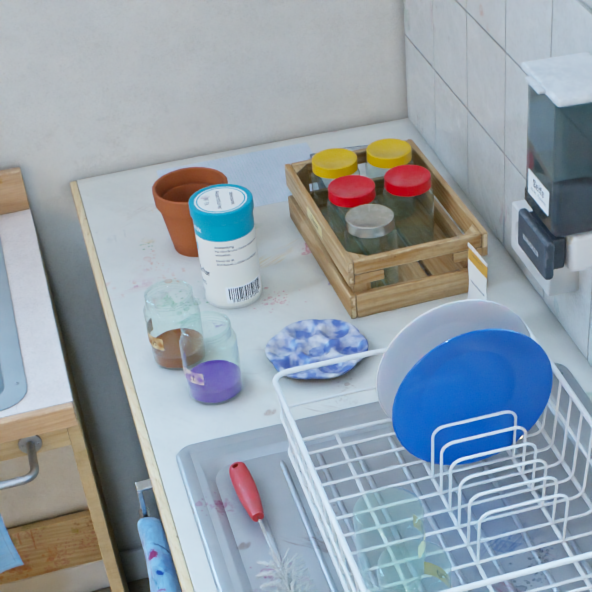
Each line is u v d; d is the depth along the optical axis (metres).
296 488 1.559
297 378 1.685
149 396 1.687
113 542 2.193
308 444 1.615
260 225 1.983
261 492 1.555
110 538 1.968
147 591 2.693
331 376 1.682
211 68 2.059
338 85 2.151
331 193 1.823
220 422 1.645
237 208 1.730
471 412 1.511
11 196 2.057
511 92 1.728
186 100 2.081
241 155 2.146
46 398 1.723
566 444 1.606
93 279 2.240
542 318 1.791
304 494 1.551
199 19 1.999
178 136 2.118
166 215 1.876
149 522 1.625
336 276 1.812
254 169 2.110
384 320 1.795
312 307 1.822
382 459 1.593
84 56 1.978
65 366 1.823
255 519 1.497
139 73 2.025
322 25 2.072
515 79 1.702
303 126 2.180
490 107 1.821
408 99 2.194
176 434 1.630
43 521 2.526
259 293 1.837
